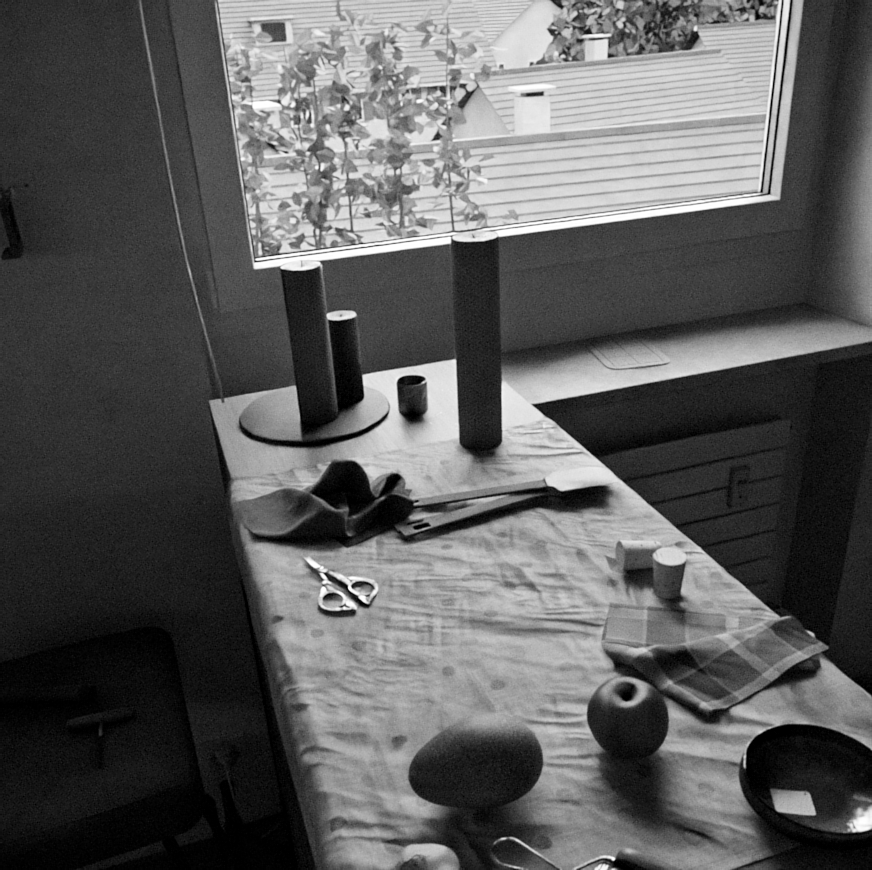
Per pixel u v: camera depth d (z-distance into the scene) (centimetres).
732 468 200.2
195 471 152.2
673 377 171.5
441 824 66.4
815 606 225.6
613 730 68.3
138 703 135.6
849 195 188.9
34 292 132.4
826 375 205.9
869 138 181.0
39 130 123.9
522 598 91.2
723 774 69.2
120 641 149.8
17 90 121.1
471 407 119.1
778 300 205.1
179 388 145.3
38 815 117.5
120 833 119.6
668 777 69.2
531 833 65.2
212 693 172.5
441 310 180.6
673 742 72.4
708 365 175.9
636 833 64.8
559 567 95.8
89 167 127.7
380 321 177.6
